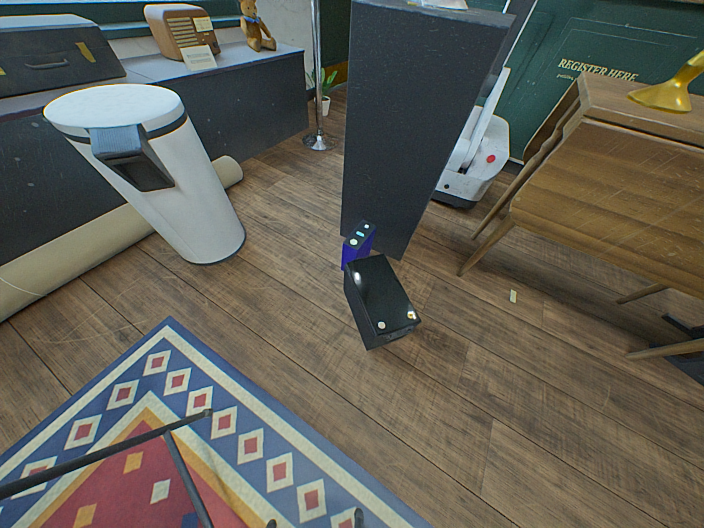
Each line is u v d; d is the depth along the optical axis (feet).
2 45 2.267
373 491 1.979
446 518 1.932
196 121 3.748
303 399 2.366
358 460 2.111
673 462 2.302
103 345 2.516
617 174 1.654
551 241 4.185
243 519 1.821
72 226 3.071
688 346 2.411
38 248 2.663
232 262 3.322
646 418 2.527
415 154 2.222
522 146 4.984
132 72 3.196
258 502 1.884
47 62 2.521
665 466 2.277
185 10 3.374
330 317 2.935
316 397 2.386
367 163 2.552
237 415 2.226
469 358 2.765
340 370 2.563
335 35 7.241
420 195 2.531
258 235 3.680
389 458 2.138
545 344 2.957
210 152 4.192
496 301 3.294
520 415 2.442
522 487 2.092
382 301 2.353
